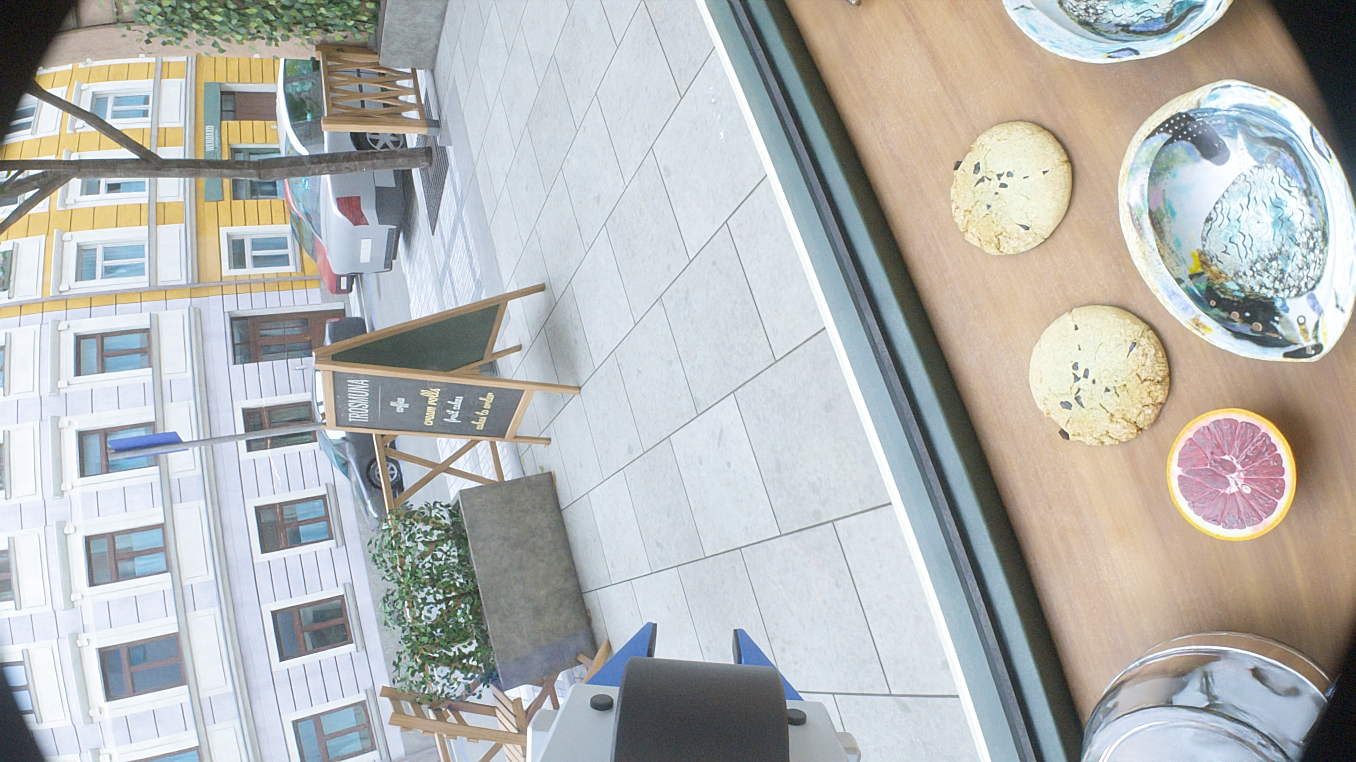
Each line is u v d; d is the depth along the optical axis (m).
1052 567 0.426
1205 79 0.302
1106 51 0.319
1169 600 0.359
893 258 0.501
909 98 0.474
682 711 0.124
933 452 0.474
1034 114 0.393
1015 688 0.430
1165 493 0.356
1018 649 0.430
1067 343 0.386
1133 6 0.322
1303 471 0.289
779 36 0.549
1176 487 0.321
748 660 0.245
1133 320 0.355
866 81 0.506
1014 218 0.404
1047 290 0.406
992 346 0.447
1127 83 0.340
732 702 0.126
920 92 0.464
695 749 0.119
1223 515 0.301
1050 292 0.404
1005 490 0.452
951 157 0.452
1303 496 0.290
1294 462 0.272
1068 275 0.392
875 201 0.518
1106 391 0.368
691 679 0.132
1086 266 0.381
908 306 0.488
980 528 0.447
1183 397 0.342
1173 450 0.322
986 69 0.416
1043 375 0.404
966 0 0.418
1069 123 0.375
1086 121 0.365
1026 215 0.397
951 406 0.470
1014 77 0.400
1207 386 0.329
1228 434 0.298
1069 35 0.337
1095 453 0.392
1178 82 0.315
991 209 0.417
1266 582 0.309
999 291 0.436
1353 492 0.265
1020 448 0.438
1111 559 0.389
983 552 0.447
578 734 0.142
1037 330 0.416
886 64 0.486
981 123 0.427
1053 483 0.420
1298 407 0.289
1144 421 0.356
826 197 0.524
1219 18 0.263
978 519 0.448
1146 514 0.367
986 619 0.443
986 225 0.423
